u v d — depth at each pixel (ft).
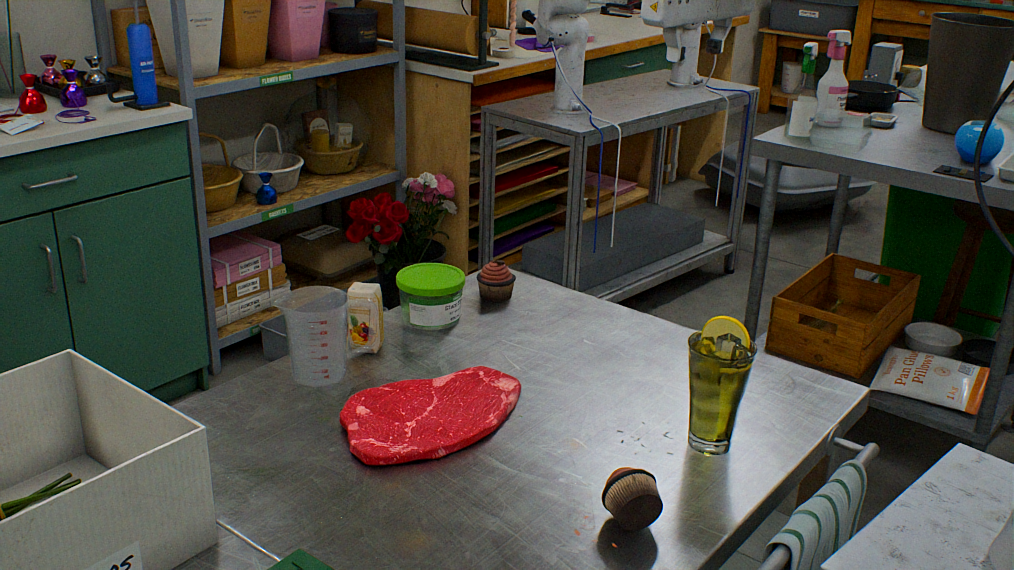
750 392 4.590
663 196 16.511
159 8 9.401
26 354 8.439
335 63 10.609
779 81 22.913
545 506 3.739
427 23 11.432
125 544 3.169
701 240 13.152
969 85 8.659
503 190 12.454
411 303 5.030
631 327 5.191
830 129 8.943
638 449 4.119
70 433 3.867
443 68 11.312
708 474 3.966
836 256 10.358
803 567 3.741
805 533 3.687
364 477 3.878
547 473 3.940
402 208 10.709
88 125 8.328
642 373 4.730
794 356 9.354
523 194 13.102
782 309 9.283
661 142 13.696
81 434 3.908
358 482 3.846
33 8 9.404
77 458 3.918
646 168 15.353
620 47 13.226
